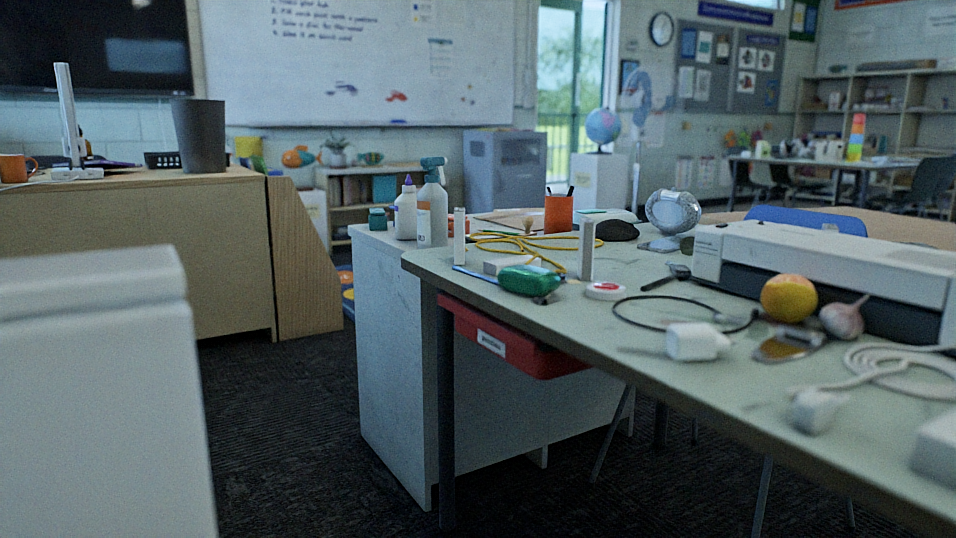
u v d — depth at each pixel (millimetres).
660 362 739
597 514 1515
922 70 6086
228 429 1901
